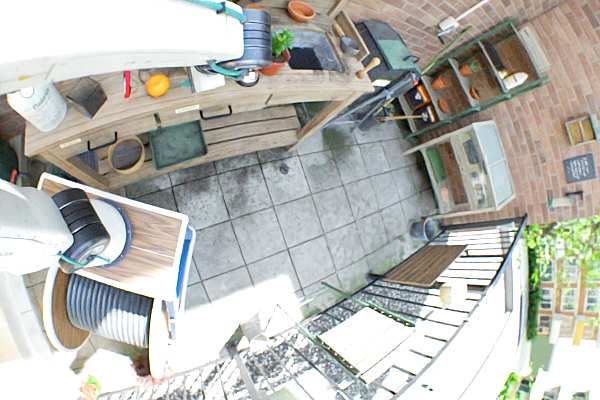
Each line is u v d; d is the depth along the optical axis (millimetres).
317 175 1764
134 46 102
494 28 1090
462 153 1658
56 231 195
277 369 1411
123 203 505
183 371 1129
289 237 1599
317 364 1548
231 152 1279
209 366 1099
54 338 391
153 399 983
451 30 1082
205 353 1222
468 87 1593
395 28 1131
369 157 2034
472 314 810
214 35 162
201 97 592
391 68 990
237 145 1300
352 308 1750
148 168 1057
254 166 1555
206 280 1316
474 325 2720
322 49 874
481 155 1509
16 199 131
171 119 632
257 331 1144
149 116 555
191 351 1185
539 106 1169
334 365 1609
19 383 495
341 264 1752
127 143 1002
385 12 959
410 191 2234
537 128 1253
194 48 150
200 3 130
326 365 1579
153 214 542
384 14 980
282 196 1617
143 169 1044
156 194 1245
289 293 1541
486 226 1806
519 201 1586
